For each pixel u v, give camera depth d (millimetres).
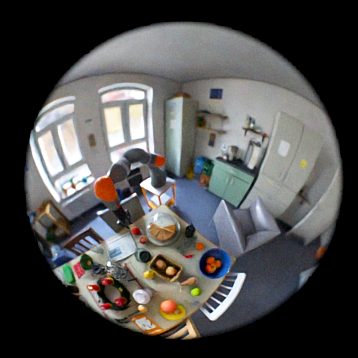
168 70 956
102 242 507
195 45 286
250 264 834
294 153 642
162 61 639
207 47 296
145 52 350
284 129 635
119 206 478
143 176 2191
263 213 909
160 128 2037
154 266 462
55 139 457
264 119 1017
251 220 1047
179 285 364
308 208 715
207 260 491
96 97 682
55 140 463
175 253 569
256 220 960
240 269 811
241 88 964
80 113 621
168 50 385
